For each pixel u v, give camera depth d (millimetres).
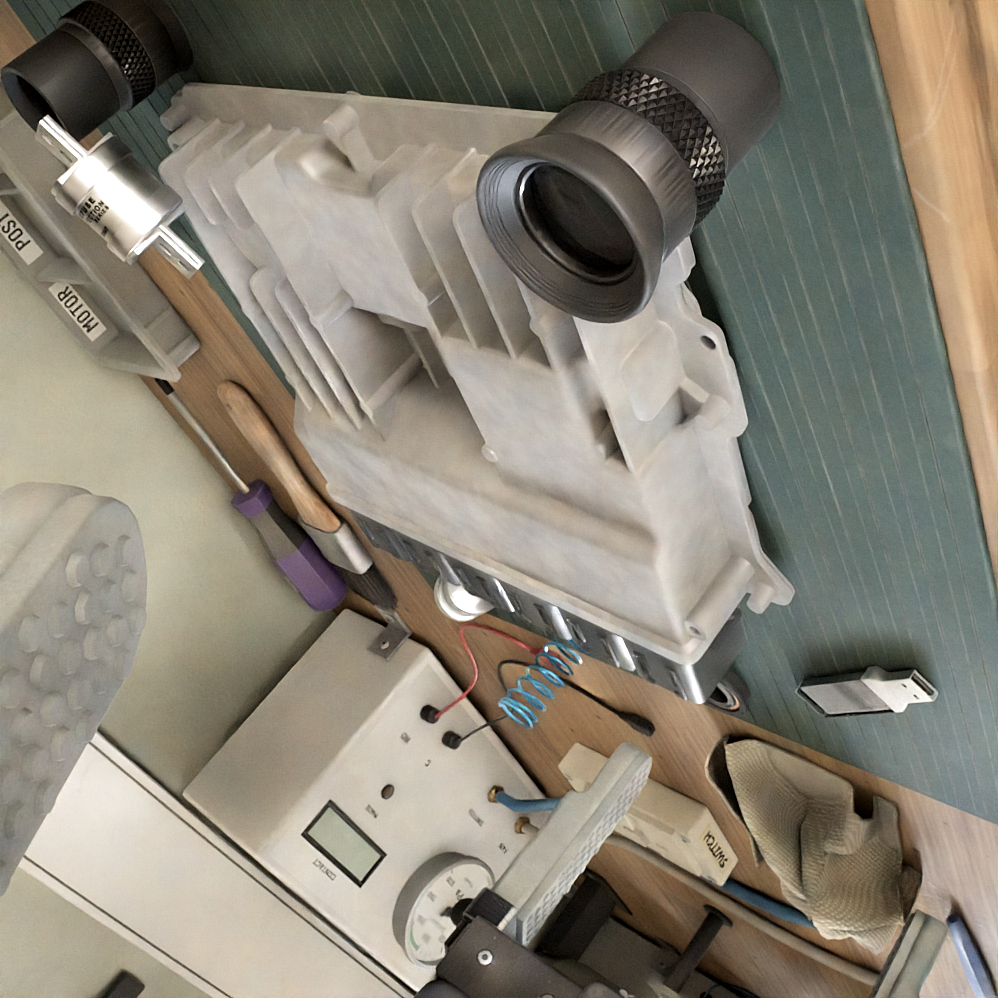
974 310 234
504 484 362
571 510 344
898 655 355
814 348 270
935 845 458
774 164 234
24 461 690
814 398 285
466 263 294
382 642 762
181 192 358
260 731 758
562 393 293
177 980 856
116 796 741
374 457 408
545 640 587
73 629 91
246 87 337
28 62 327
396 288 339
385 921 769
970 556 291
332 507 658
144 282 555
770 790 508
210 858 806
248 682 846
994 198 229
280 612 854
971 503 275
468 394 330
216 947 827
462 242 271
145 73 346
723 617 363
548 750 767
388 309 353
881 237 230
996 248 234
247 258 385
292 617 863
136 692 780
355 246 335
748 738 504
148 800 759
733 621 365
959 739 369
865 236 232
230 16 326
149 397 741
